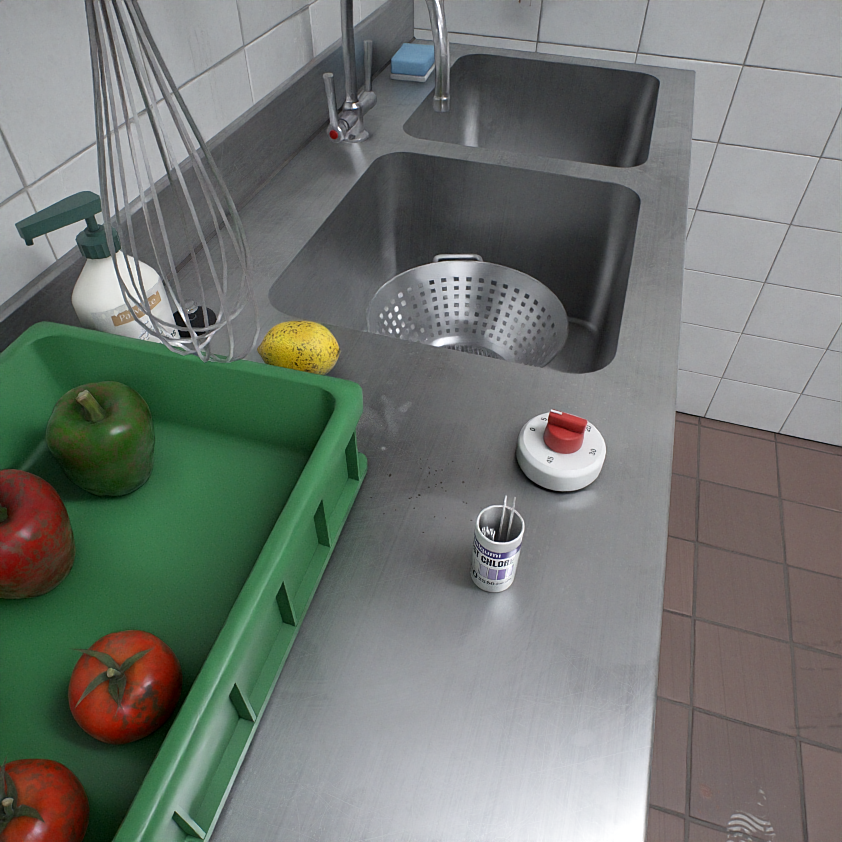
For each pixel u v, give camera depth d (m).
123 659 0.403
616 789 0.410
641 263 0.820
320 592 0.502
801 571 1.551
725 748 1.276
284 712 0.440
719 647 1.419
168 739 0.333
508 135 1.455
